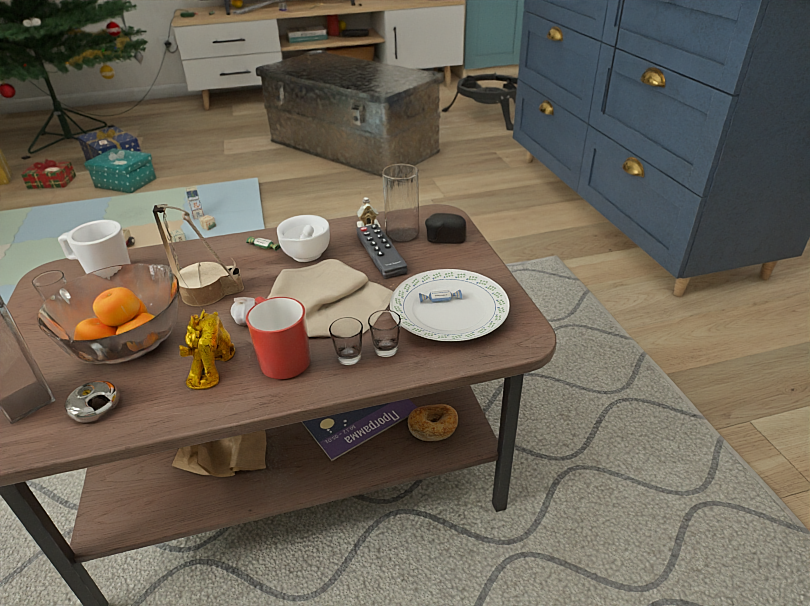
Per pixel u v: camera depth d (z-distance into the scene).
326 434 1.111
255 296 1.021
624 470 1.230
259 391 0.830
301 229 1.139
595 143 1.914
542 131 2.279
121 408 0.810
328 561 1.082
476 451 1.076
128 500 1.008
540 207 2.225
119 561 1.092
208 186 2.432
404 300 0.977
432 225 1.130
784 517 1.126
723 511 1.142
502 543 1.102
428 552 1.091
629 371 1.466
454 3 3.244
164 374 0.864
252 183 2.445
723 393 1.412
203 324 0.825
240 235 1.200
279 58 3.168
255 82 3.206
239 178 2.514
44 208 2.302
